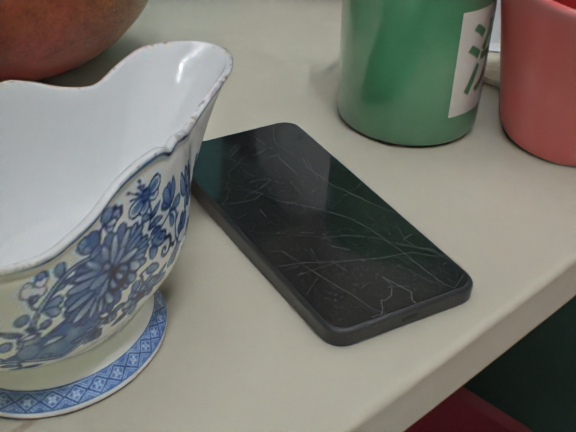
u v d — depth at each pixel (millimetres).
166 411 389
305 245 465
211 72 441
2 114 403
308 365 414
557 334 1078
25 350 349
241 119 576
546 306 481
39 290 334
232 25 679
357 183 509
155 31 666
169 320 433
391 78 536
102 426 381
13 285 323
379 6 518
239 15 693
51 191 436
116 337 394
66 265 337
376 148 557
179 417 387
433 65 528
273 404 395
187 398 396
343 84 564
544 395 1124
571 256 484
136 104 443
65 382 383
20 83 403
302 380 407
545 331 1089
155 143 446
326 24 687
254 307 443
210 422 386
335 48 657
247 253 469
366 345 426
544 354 1102
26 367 360
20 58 551
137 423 383
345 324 422
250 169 515
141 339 408
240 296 448
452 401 1044
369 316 426
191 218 495
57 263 334
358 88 552
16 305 330
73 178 440
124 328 397
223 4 707
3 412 379
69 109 422
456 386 443
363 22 530
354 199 498
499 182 534
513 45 527
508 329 459
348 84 558
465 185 530
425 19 513
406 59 527
